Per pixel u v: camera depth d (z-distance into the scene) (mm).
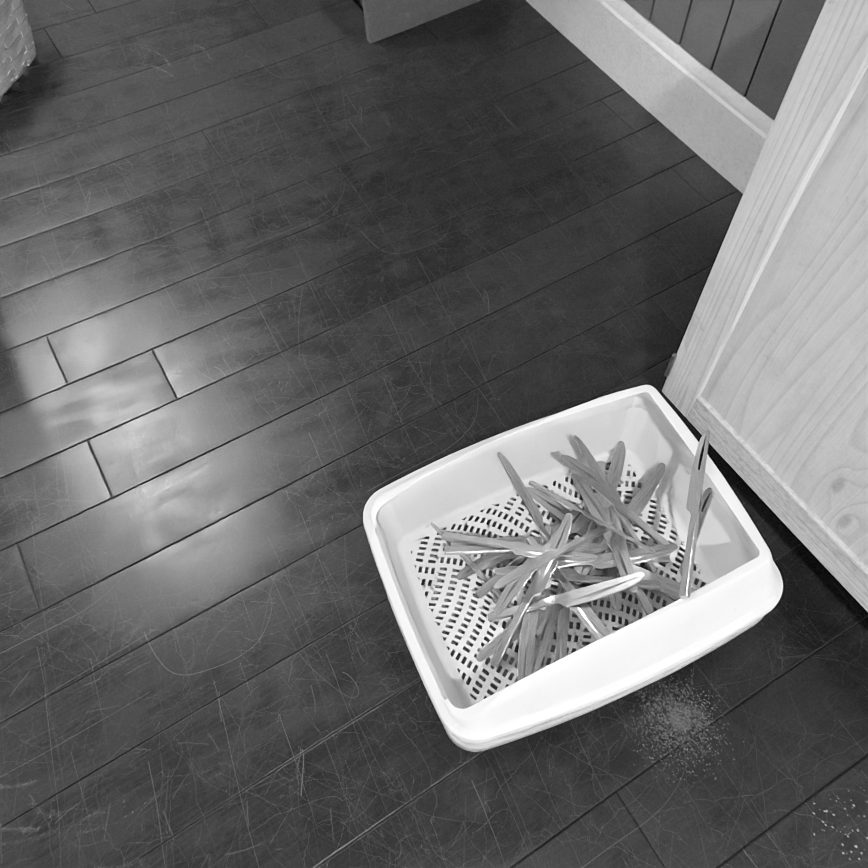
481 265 1463
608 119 1669
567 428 1112
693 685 1059
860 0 646
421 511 1099
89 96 1726
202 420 1293
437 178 1587
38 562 1168
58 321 1406
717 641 934
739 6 1373
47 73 1765
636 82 1671
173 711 1053
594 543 1078
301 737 1032
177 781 1009
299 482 1229
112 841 977
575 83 1732
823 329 846
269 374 1340
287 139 1654
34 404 1314
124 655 1094
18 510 1212
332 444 1265
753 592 921
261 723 1042
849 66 678
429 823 978
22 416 1302
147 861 965
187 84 1748
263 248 1494
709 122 1538
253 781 1006
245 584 1143
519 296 1422
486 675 1011
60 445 1272
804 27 1283
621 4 1620
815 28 690
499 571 1023
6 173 1603
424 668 914
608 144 1629
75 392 1325
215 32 1843
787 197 796
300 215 1538
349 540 1176
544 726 937
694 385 1095
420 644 929
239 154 1631
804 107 733
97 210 1549
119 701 1061
